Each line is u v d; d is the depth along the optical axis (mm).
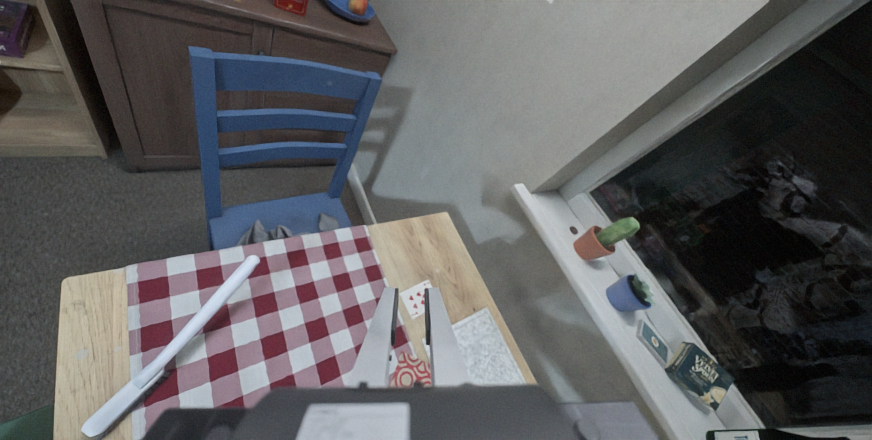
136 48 836
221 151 693
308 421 56
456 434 55
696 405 646
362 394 66
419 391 68
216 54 538
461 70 979
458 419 58
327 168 1712
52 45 888
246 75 594
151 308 432
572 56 698
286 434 54
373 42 1144
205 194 750
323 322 540
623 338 655
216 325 459
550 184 837
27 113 1046
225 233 823
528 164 820
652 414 638
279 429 55
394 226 751
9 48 792
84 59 1008
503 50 845
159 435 70
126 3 740
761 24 515
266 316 500
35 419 490
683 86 617
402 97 1256
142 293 436
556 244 739
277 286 536
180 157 1206
